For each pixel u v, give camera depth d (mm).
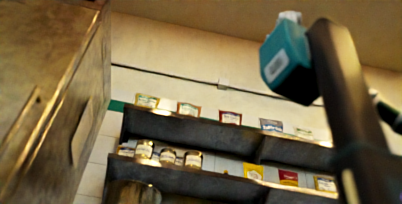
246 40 3016
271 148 2055
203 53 2781
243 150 2097
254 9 2793
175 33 2891
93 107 1788
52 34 1390
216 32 2995
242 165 2109
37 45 1332
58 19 1461
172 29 2921
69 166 1539
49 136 1196
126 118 1975
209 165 2064
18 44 1316
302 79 990
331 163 707
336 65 854
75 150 1556
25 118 1099
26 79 1207
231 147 2086
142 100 2139
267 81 1061
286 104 2559
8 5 1462
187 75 2569
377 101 1083
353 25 2814
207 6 2815
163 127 2004
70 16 1490
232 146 2077
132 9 2904
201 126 1963
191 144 2102
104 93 2003
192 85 2507
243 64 2782
